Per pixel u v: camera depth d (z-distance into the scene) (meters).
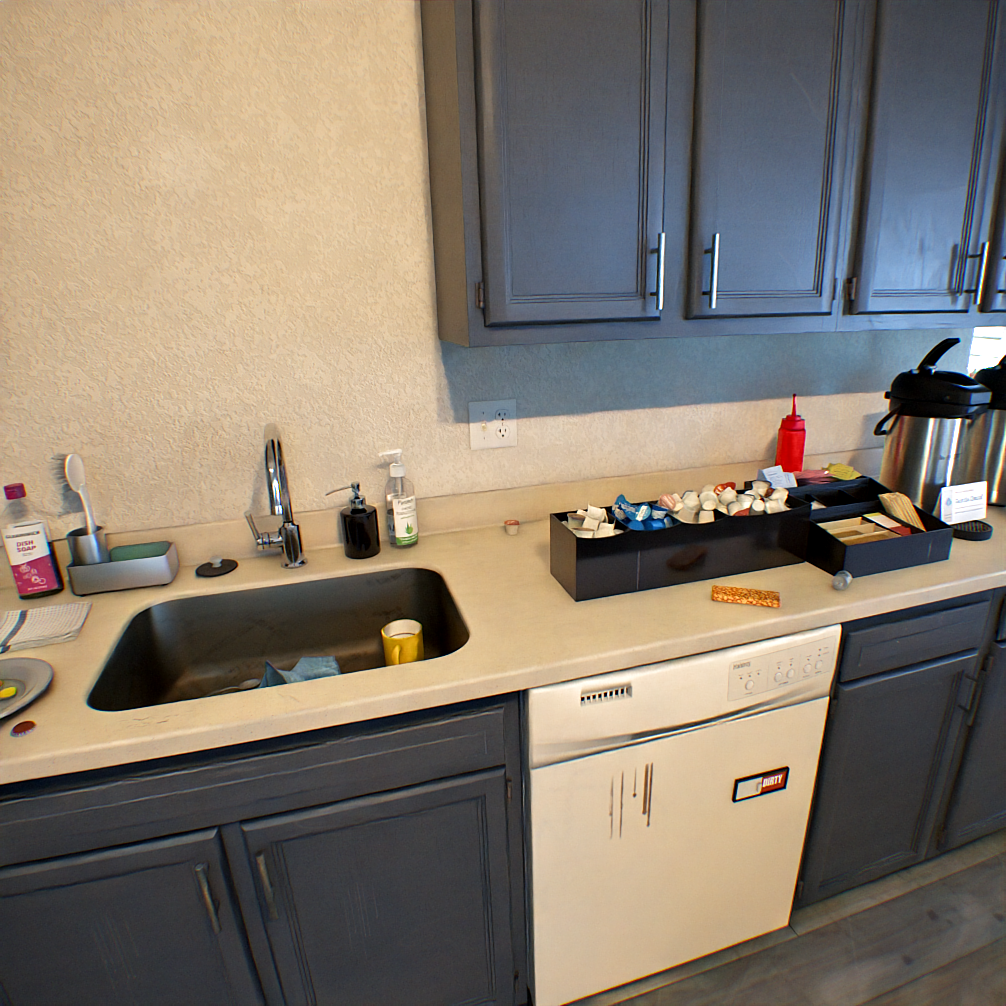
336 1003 1.073
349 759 0.926
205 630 1.270
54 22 1.045
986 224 1.372
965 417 1.397
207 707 0.874
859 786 1.314
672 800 1.124
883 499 1.347
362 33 1.189
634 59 1.049
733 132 1.135
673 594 1.171
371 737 0.928
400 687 0.913
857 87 1.189
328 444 1.402
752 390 1.675
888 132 1.217
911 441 1.467
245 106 1.171
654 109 1.073
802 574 1.234
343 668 1.324
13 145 1.081
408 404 1.427
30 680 0.925
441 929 1.090
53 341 1.191
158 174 1.162
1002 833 1.679
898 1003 1.273
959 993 1.280
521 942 1.173
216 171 1.189
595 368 1.530
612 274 1.148
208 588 1.254
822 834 1.311
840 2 1.114
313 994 1.049
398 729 0.940
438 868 1.046
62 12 1.044
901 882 1.557
